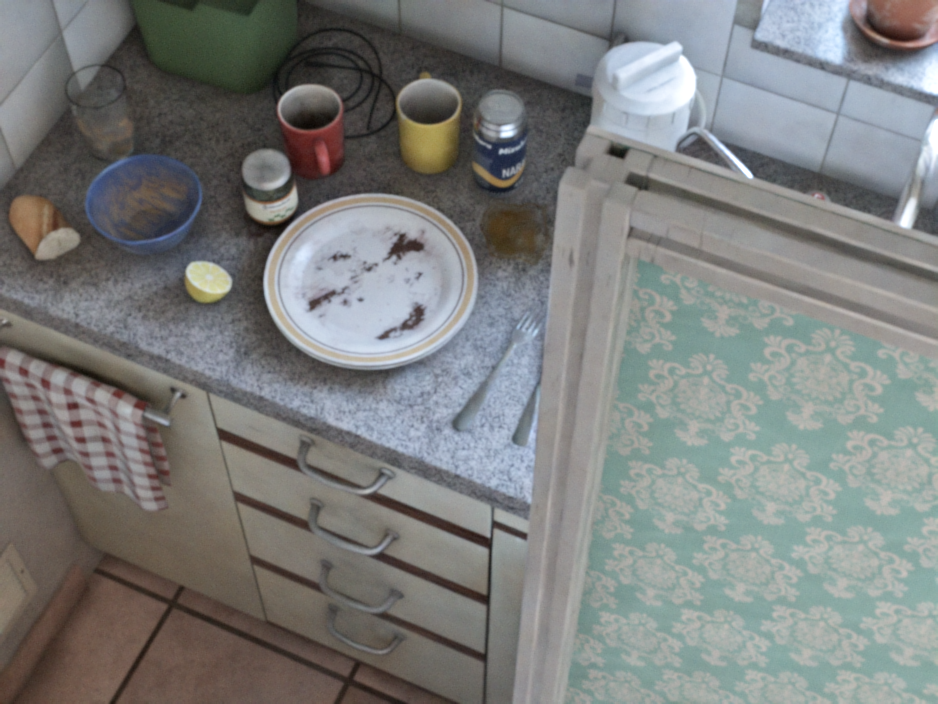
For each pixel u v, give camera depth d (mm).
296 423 1760
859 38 1764
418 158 1901
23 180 1916
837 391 892
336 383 1753
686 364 933
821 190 1922
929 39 1754
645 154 793
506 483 1683
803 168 1942
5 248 1856
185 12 1893
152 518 2288
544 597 1218
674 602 1200
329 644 2395
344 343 1752
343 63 2035
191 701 2475
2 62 1811
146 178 1873
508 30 1973
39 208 1836
